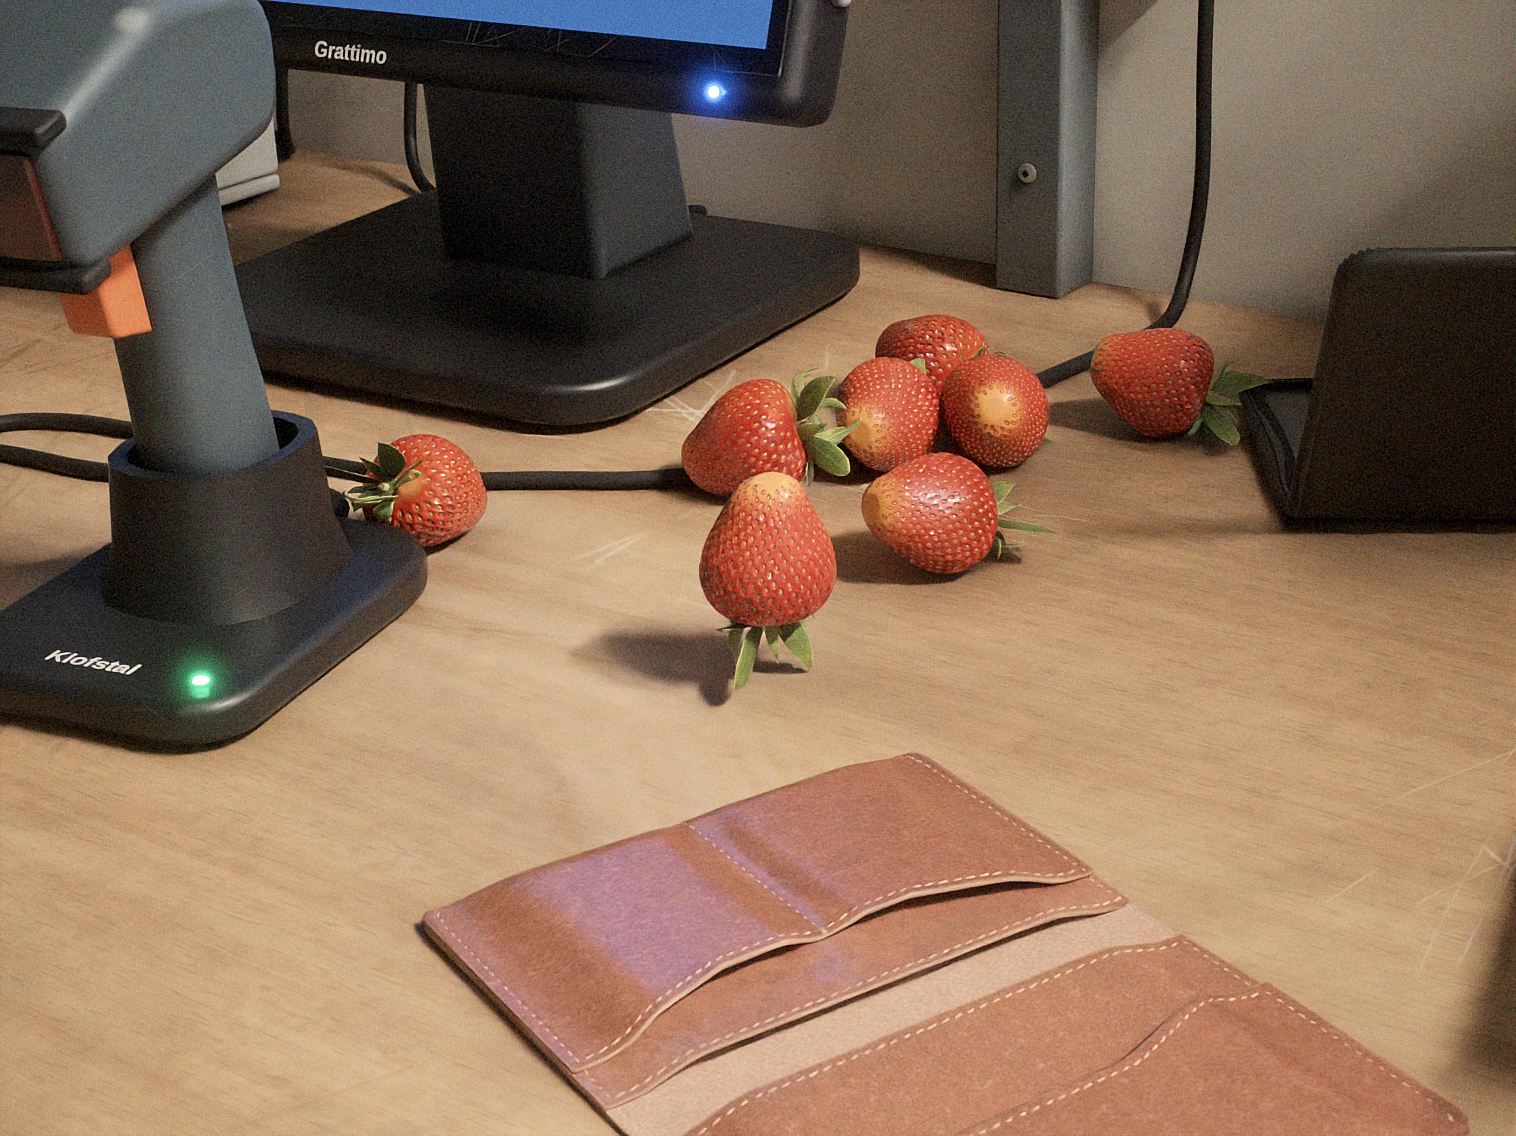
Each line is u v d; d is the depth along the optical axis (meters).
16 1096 0.517
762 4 0.786
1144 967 0.540
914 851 0.582
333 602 0.703
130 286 0.650
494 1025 0.537
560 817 0.619
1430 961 0.549
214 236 0.669
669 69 0.806
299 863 0.602
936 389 0.847
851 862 0.579
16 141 0.574
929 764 0.631
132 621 0.695
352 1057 0.527
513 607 0.735
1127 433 0.851
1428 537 0.763
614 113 0.946
